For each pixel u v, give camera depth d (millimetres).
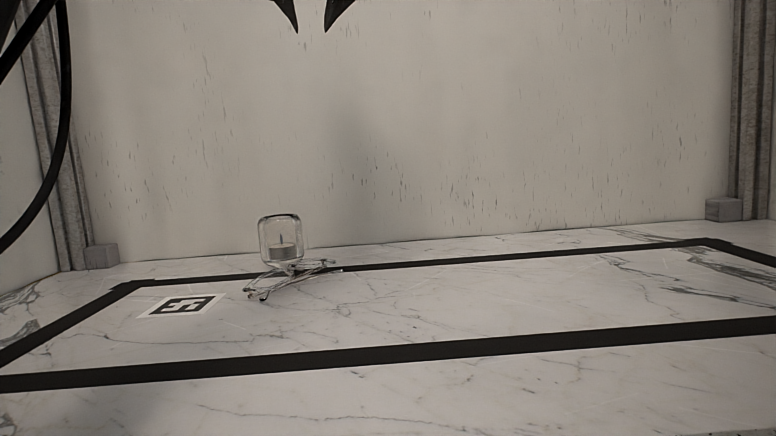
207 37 810
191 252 863
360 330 464
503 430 291
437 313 495
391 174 846
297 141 833
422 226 865
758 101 801
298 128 830
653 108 837
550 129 843
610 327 428
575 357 377
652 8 812
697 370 344
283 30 805
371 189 847
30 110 785
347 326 477
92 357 447
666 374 341
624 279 559
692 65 827
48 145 790
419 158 847
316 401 340
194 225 857
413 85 828
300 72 817
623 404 309
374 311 514
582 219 866
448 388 345
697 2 812
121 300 625
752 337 389
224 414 332
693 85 832
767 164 808
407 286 594
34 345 487
